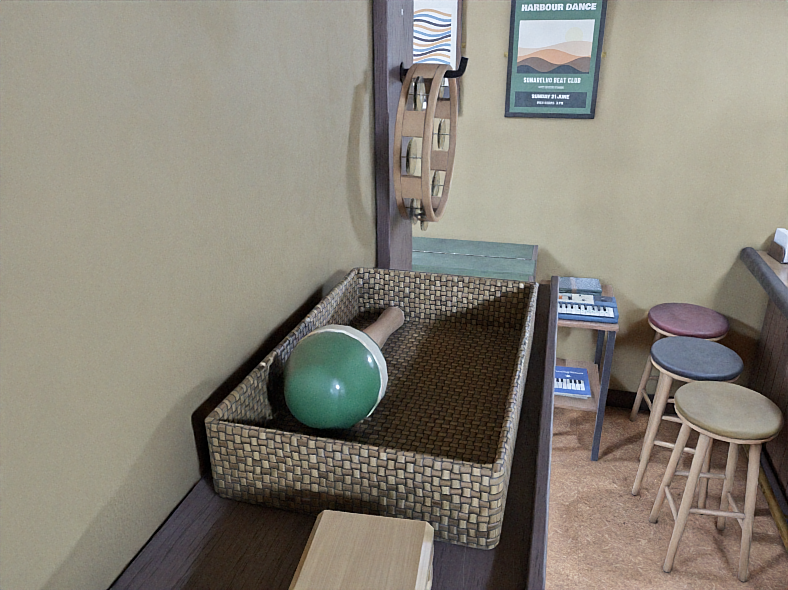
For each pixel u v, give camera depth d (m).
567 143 2.931
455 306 0.640
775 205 2.805
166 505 0.403
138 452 0.369
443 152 0.913
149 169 0.355
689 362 2.449
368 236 0.792
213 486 0.429
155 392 0.380
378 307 0.665
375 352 0.464
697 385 2.293
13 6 0.259
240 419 0.436
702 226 2.916
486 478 0.351
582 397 2.926
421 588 0.298
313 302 0.625
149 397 0.375
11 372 0.275
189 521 0.398
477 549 0.375
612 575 2.317
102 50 0.310
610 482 2.798
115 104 0.323
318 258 0.627
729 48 2.626
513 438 0.424
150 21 0.344
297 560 0.368
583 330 3.256
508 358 0.583
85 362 0.319
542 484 0.410
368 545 0.320
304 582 0.298
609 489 2.755
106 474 0.343
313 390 0.428
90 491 0.332
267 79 0.485
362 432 0.476
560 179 3.000
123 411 0.352
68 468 0.314
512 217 3.129
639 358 3.235
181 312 0.399
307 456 0.381
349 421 0.449
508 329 0.633
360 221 0.753
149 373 0.372
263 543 0.381
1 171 0.260
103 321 0.329
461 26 2.844
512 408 0.406
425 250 3.036
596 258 3.098
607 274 3.114
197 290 0.415
